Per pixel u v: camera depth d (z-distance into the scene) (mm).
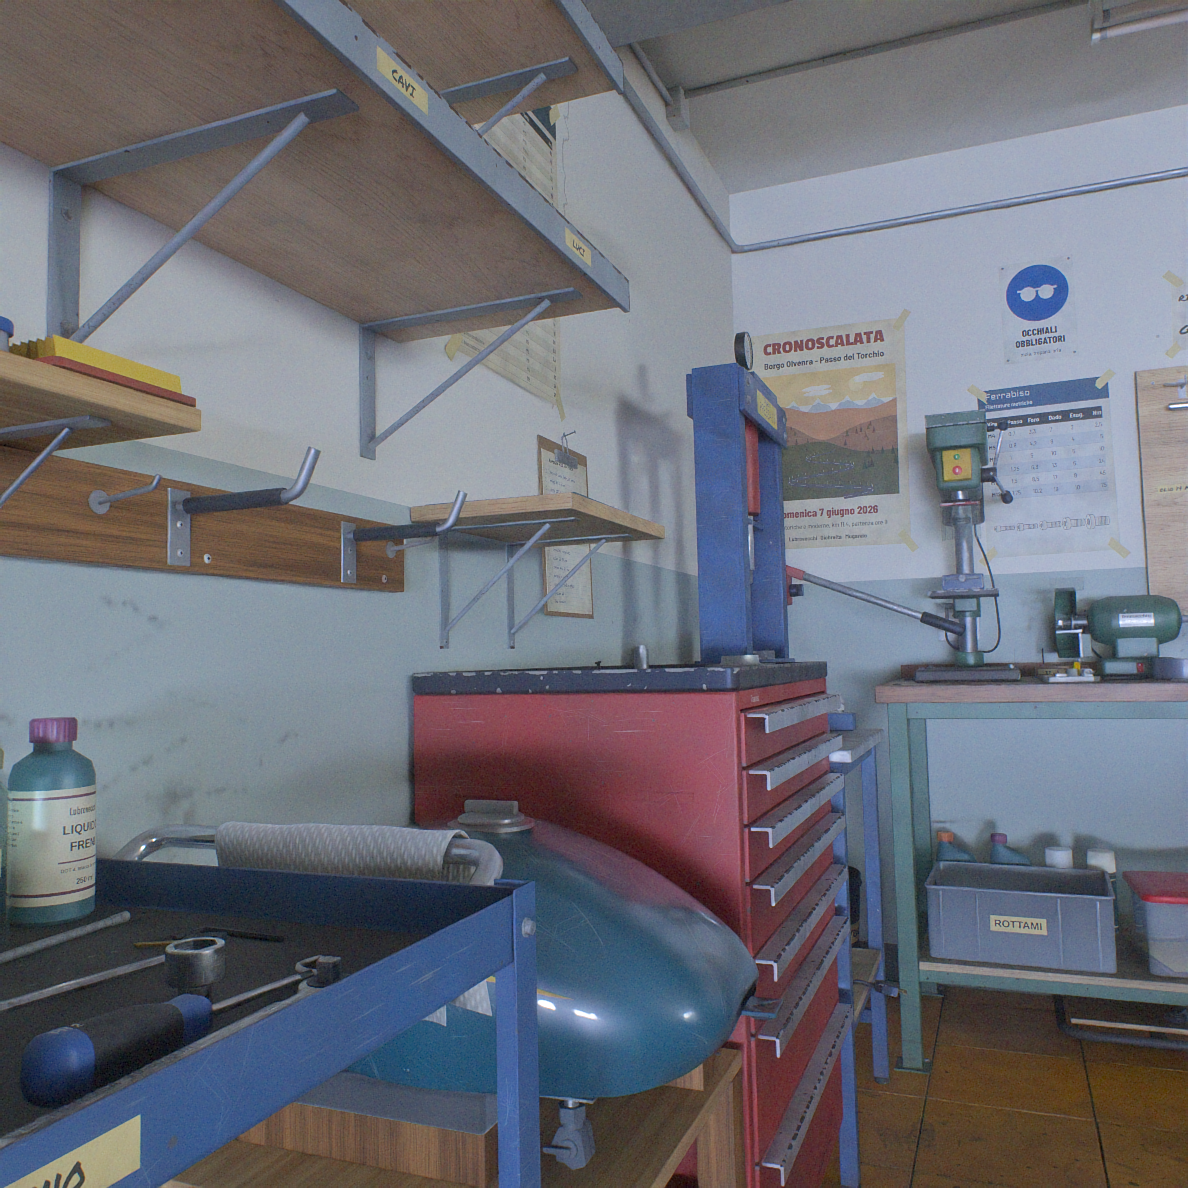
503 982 692
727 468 2078
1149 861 2790
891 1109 2175
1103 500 2880
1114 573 2862
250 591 1124
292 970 629
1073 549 2902
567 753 1310
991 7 2408
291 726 1177
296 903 754
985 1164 1933
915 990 2387
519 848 992
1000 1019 2690
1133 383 2870
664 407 2578
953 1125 2095
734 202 3344
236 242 1076
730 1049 1184
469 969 607
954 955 2396
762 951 1278
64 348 695
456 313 1296
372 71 769
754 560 2478
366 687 1319
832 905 1781
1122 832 2818
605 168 2256
